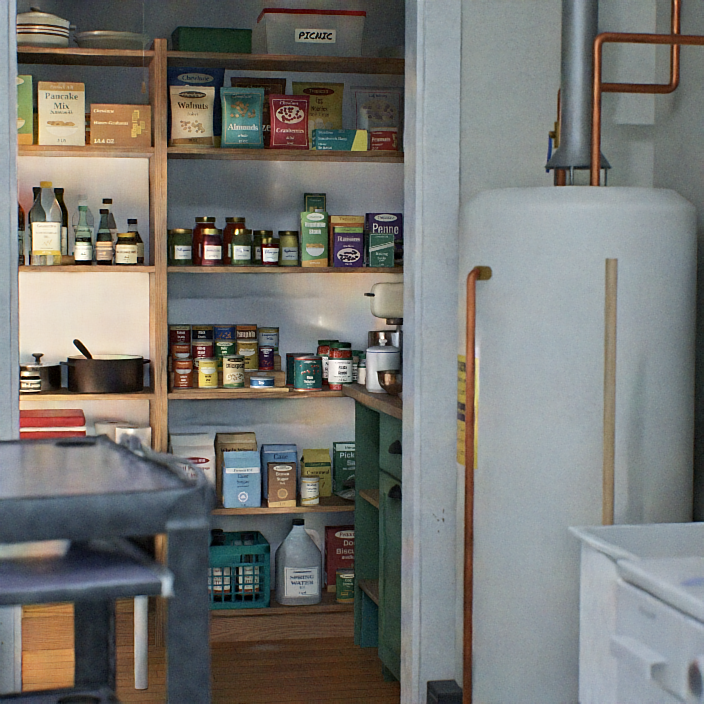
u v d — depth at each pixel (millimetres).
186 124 5211
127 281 5477
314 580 5387
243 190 5540
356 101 5537
